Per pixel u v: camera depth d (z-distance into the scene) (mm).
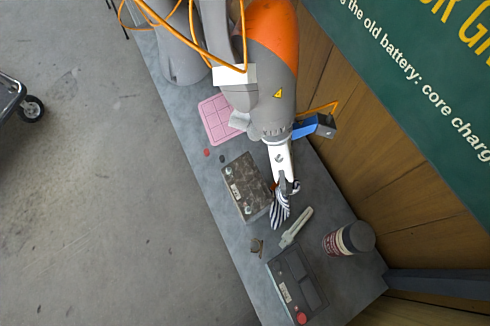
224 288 1528
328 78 615
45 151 1892
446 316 544
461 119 347
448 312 551
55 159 1866
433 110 378
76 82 2082
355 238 535
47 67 2146
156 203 1720
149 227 1670
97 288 1565
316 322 665
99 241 1657
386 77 429
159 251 1618
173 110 896
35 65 2159
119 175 1799
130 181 1780
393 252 667
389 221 627
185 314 1494
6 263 1644
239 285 1529
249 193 667
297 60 402
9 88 1689
